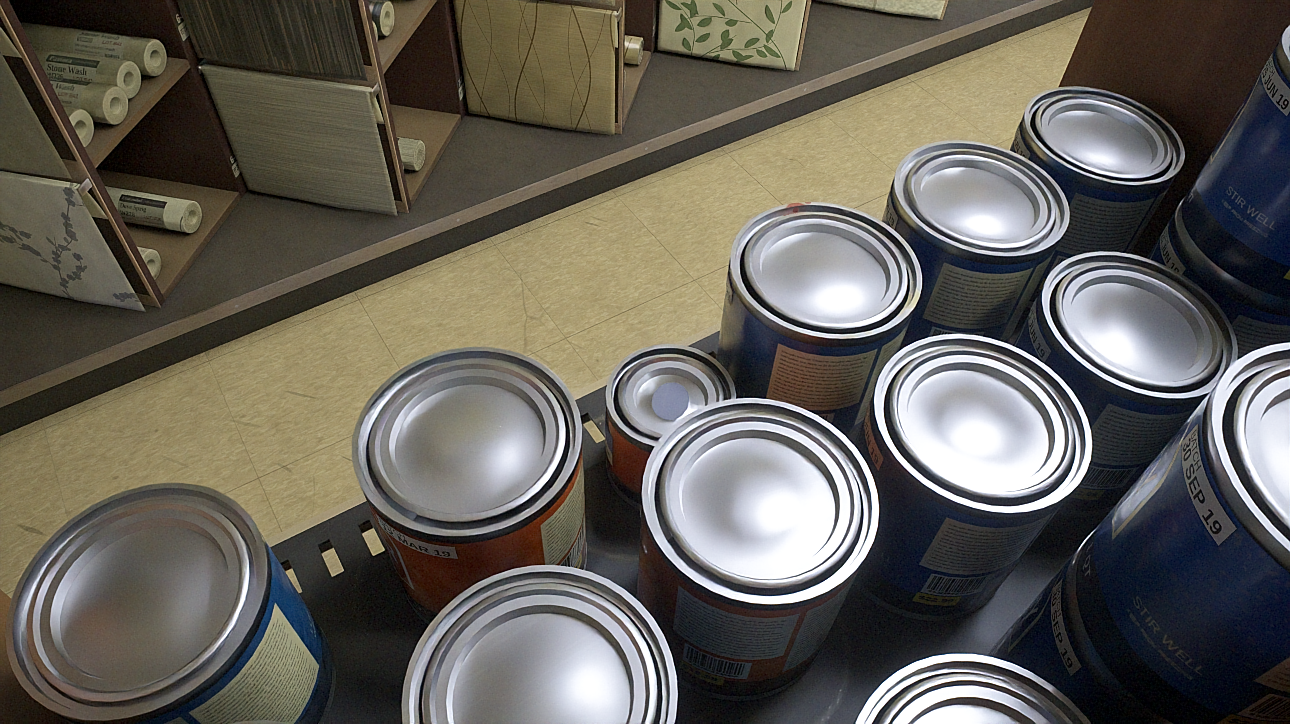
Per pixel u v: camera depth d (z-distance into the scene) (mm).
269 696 402
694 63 2167
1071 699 393
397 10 1681
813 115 2252
